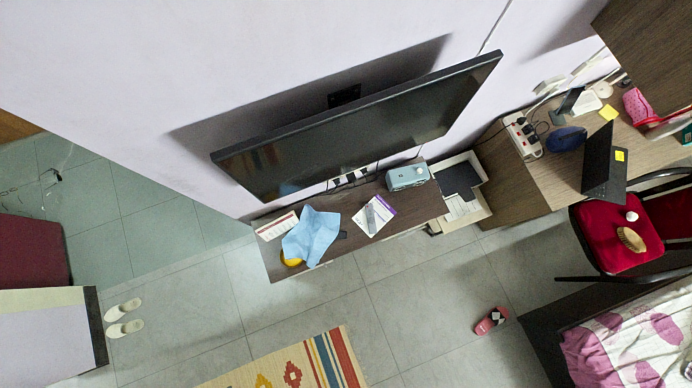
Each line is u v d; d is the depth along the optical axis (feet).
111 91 1.758
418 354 6.537
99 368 6.580
